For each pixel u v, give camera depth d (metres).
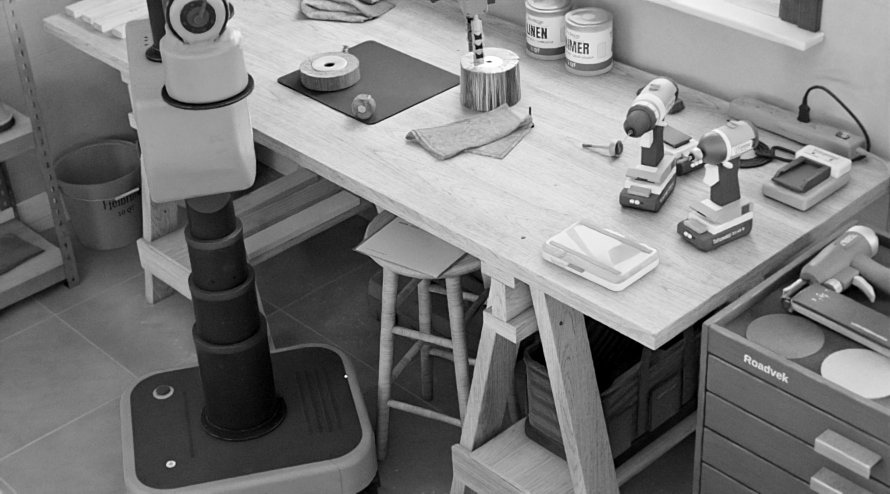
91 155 4.441
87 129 4.466
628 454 3.045
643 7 3.223
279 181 4.122
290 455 3.141
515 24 3.509
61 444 3.597
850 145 2.826
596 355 3.226
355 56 3.397
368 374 3.766
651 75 3.230
